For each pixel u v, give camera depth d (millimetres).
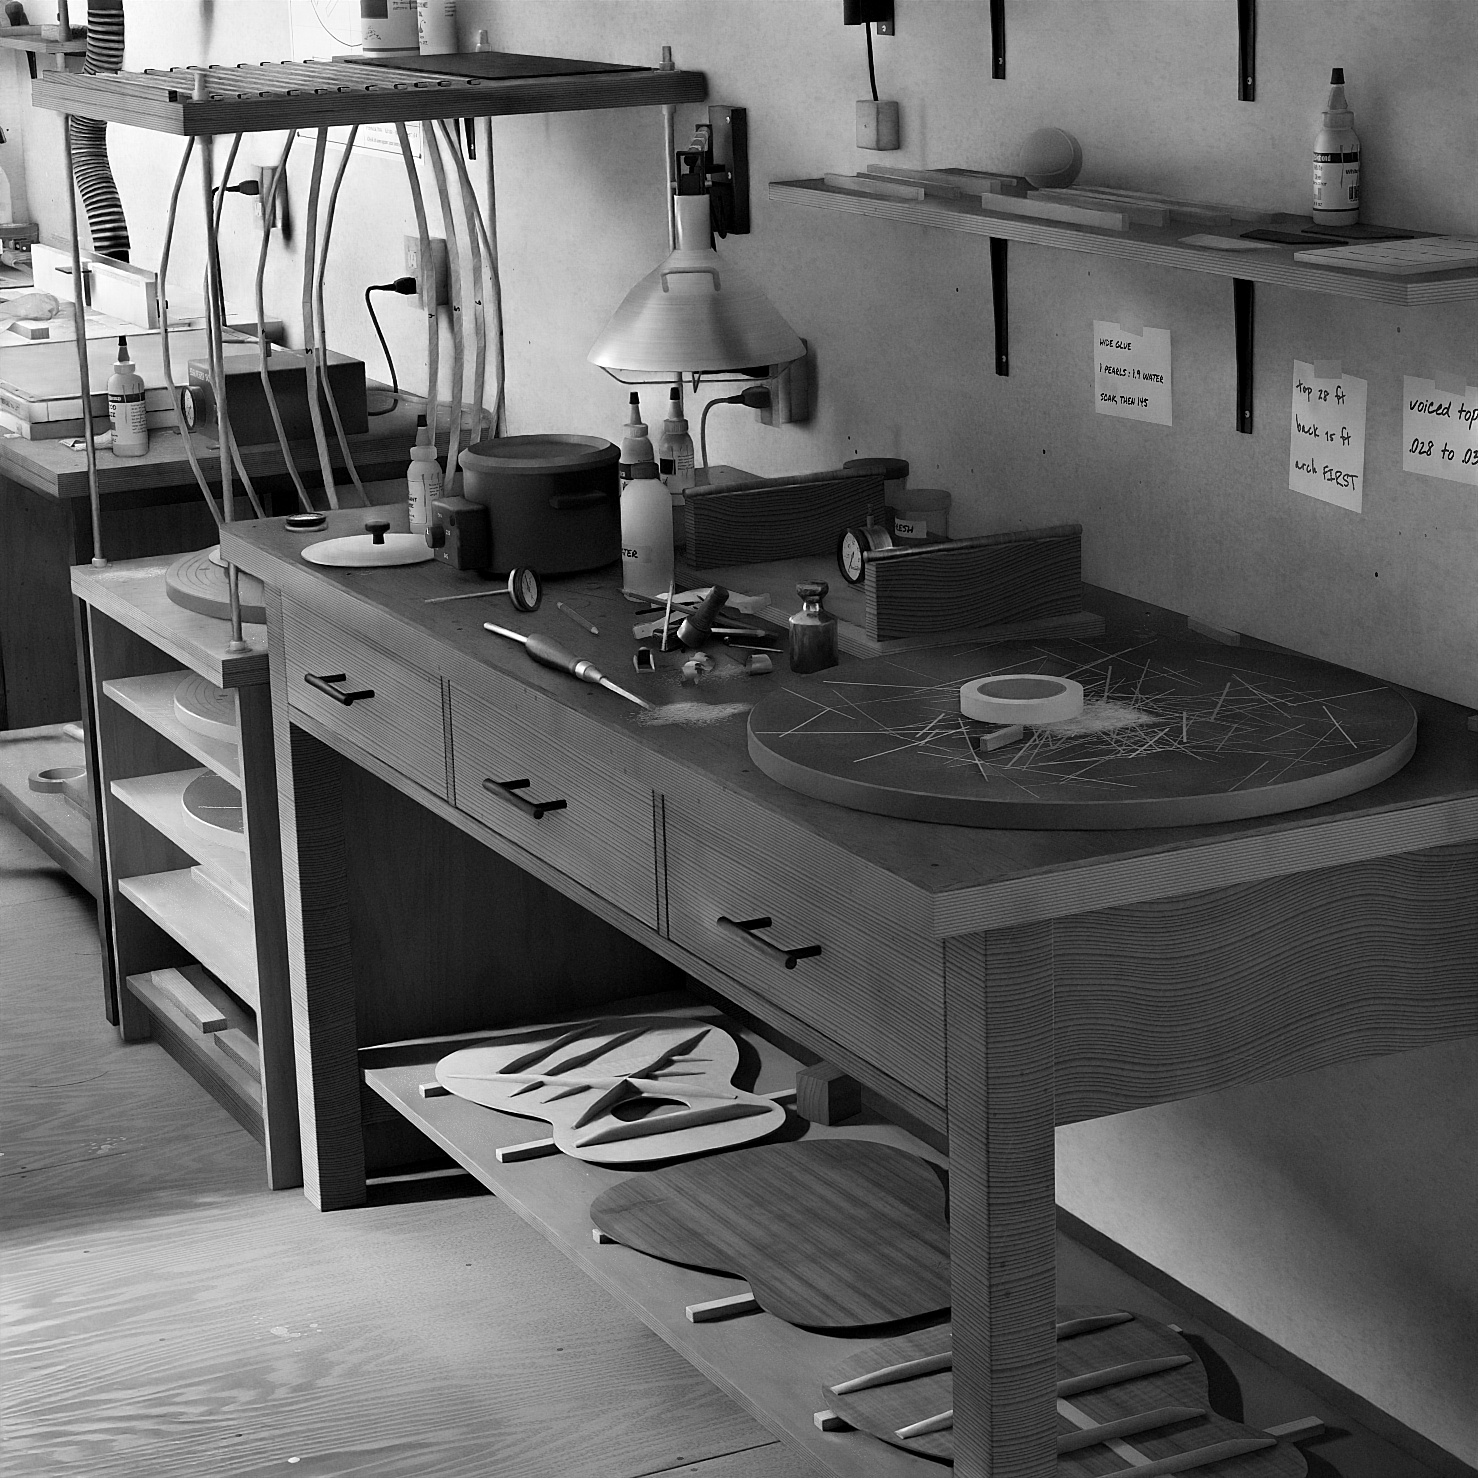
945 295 3978
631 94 4410
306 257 4495
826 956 2988
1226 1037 2877
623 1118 4206
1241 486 3486
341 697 3941
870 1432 3323
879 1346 3513
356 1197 4454
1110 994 2814
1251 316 3424
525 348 5144
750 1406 3438
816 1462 3313
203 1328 4097
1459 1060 3288
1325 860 2852
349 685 4043
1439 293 2819
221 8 6215
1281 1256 3617
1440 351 3164
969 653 3345
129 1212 4456
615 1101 4222
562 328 5007
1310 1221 3558
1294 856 2837
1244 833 2810
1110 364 3676
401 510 4300
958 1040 2789
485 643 3561
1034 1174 2797
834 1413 3371
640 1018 4519
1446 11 3089
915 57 3965
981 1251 2803
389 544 4024
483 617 3682
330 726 4127
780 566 3807
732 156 4378
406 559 3962
